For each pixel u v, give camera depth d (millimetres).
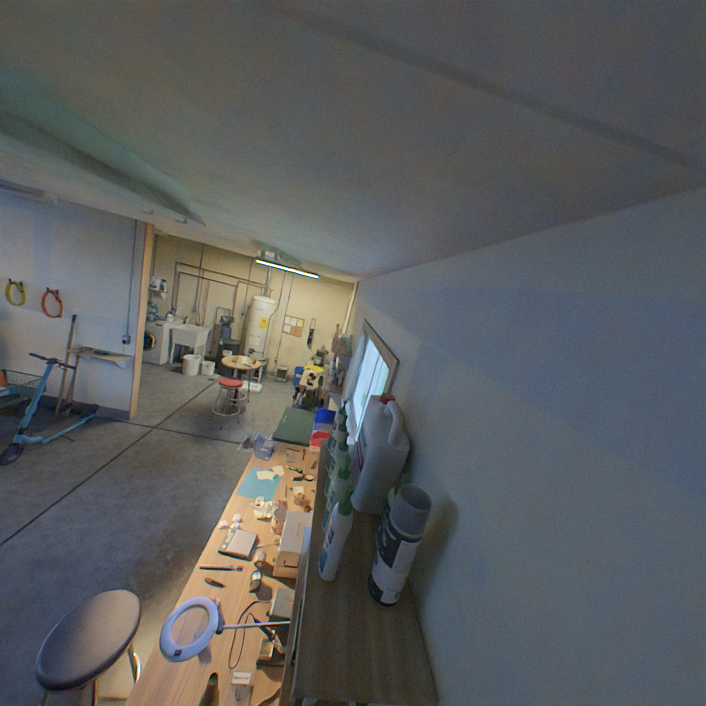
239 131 345
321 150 338
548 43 149
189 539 2431
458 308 619
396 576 469
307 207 627
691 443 198
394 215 517
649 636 196
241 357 4746
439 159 287
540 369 348
